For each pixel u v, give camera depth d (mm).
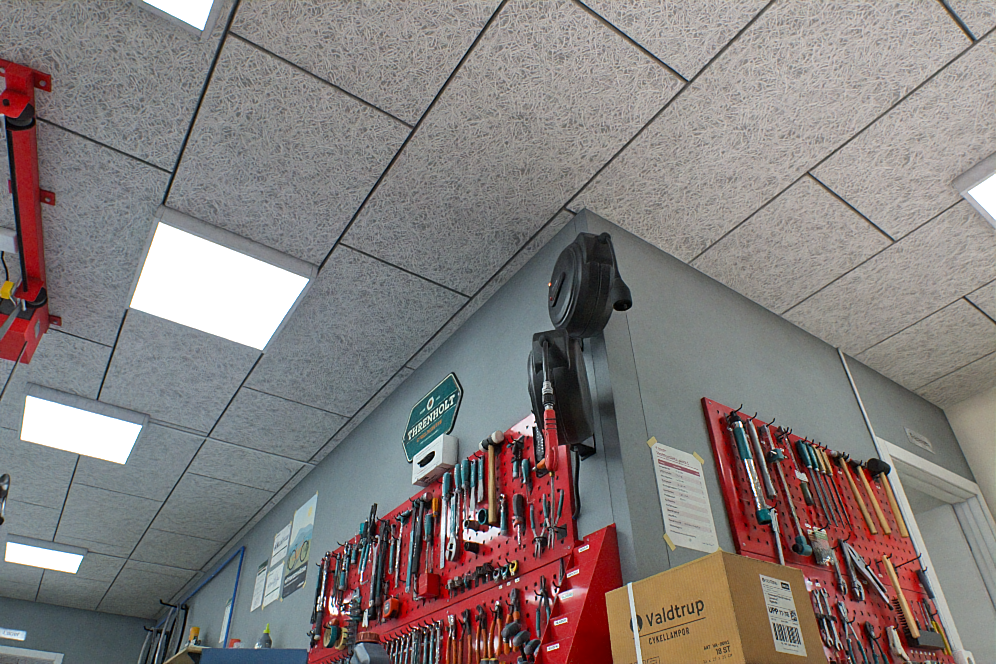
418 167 2145
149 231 2252
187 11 1631
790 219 2364
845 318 2856
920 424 3212
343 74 1865
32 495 4272
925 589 2278
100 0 1659
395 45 1797
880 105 1973
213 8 1627
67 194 2189
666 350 2124
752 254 2512
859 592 2007
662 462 1804
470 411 2506
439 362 2903
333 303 2701
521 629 1791
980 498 3167
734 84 1914
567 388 1574
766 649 1150
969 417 3425
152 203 2236
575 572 1603
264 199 2238
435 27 1758
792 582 1303
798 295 2720
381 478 3020
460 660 1950
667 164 2154
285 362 3041
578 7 1720
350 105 1949
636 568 1541
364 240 2411
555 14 1735
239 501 4369
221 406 3354
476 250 2467
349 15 1724
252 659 1747
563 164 2147
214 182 2171
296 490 4113
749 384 2341
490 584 1986
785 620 1226
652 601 1317
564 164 2147
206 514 4555
